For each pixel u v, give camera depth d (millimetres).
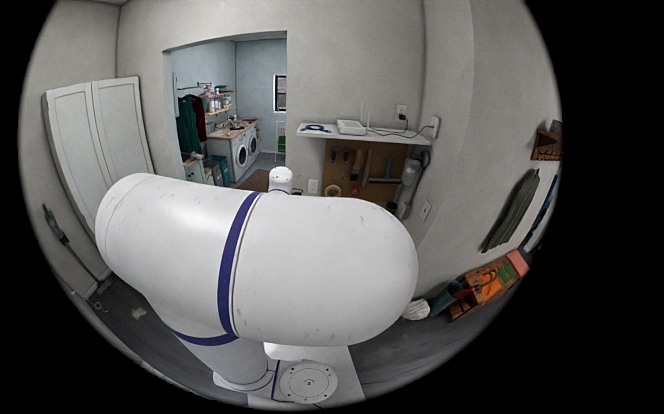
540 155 385
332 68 983
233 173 3168
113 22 1010
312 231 94
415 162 856
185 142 2352
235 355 103
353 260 78
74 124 635
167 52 1180
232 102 4227
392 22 823
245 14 951
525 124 414
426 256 775
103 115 897
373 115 1025
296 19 922
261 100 4302
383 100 985
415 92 928
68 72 676
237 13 955
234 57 4015
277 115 4353
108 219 87
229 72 3890
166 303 70
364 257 78
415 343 566
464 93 537
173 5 976
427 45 796
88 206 718
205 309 66
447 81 657
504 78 406
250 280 73
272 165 4019
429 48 780
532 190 429
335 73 989
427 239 732
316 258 81
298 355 360
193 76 2666
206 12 974
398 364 429
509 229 558
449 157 650
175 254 79
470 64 468
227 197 122
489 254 706
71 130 612
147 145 1403
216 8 957
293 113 1107
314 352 371
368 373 437
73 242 644
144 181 127
